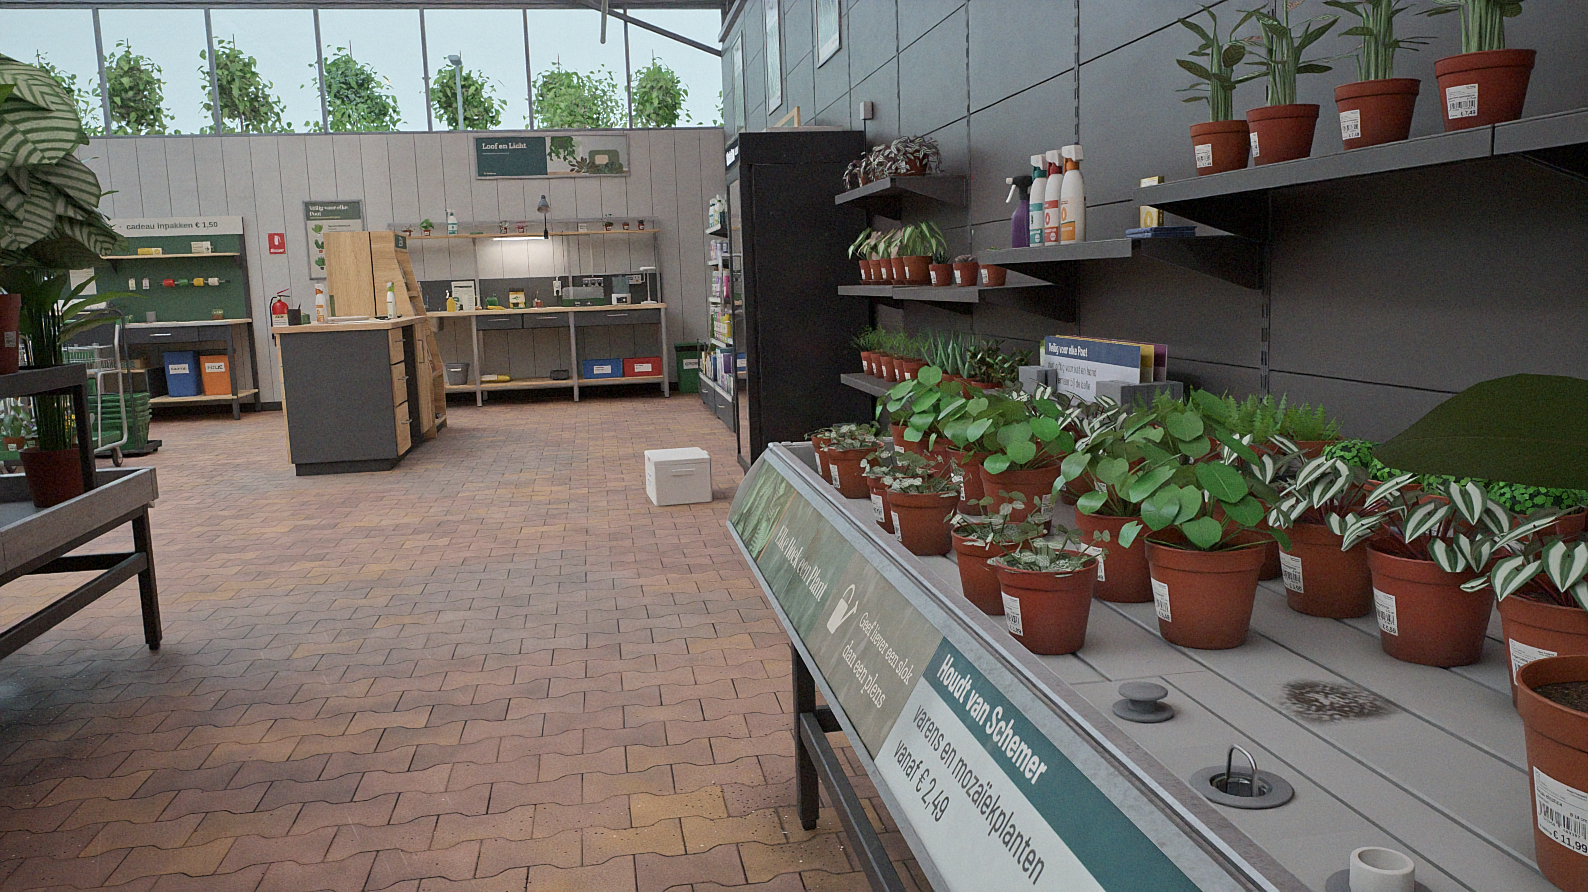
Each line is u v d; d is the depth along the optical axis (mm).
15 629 2901
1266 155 2062
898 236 4688
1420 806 841
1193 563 1175
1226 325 2689
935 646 1126
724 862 2275
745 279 5802
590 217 11838
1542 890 725
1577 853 706
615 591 4312
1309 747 950
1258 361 2568
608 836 2400
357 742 2950
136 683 3467
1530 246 1808
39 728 3127
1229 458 1423
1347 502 1381
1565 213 1740
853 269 5883
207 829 2496
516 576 4589
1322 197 2311
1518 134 1427
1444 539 1134
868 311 5925
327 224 11439
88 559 3725
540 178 11712
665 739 2898
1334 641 1211
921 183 4401
